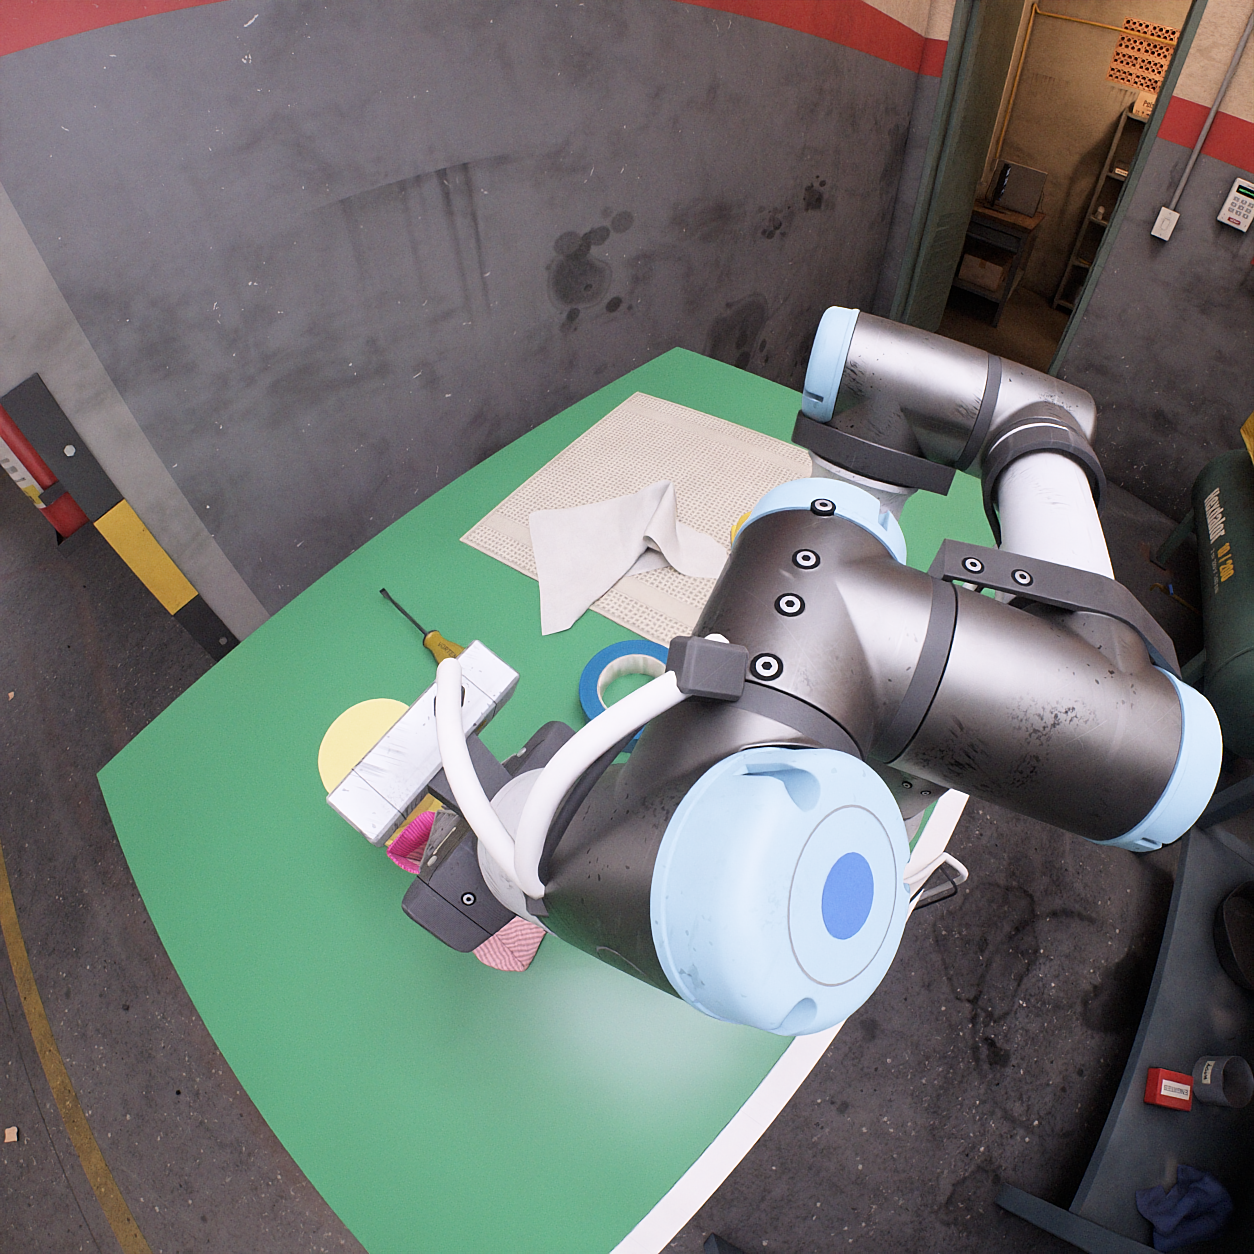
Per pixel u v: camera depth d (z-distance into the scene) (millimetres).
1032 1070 827
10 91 224
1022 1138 738
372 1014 404
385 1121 345
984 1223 641
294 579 851
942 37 1317
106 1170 671
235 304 542
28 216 300
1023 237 2573
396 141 562
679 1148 336
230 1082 862
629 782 132
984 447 254
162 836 497
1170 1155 504
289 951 434
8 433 546
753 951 83
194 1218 650
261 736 580
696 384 996
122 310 433
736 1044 389
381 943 446
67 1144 685
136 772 544
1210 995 662
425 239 697
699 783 111
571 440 892
